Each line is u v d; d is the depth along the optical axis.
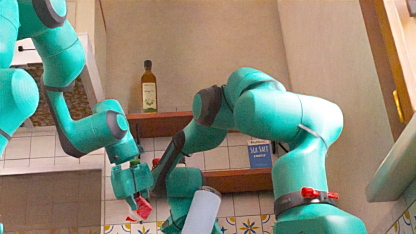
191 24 2.710
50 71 1.515
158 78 2.571
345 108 1.748
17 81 1.108
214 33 2.687
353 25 1.622
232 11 2.747
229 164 2.376
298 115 1.259
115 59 2.616
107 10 2.744
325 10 1.909
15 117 1.115
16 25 1.277
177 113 2.285
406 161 1.158
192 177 1.873
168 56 2.625
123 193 1.632
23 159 2.376
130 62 2.609
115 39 2.666
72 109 2.307
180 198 1.921
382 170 1.236
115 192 1.639
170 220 1.902
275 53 2.638
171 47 2.648
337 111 1.309
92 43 2.248
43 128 2.413
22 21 1.353
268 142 2.297
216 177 2.173
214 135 1.714
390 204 1.416
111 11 2.741
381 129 1.447
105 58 2.590
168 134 2.407
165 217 2.267
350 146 1.720
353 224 1.078
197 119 1.571
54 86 1.540
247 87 1.410
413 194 1.251
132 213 1.709
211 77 2.575
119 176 1.638
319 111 1.280
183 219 1.882
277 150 2.407
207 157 2.387
